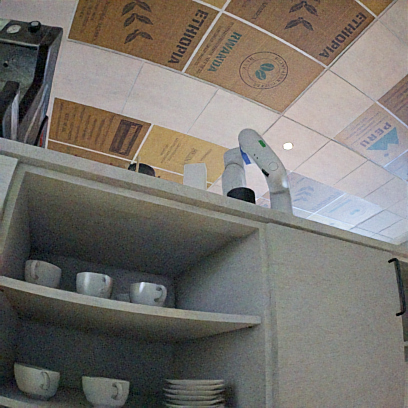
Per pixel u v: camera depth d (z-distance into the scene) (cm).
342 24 182.1
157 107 261.6
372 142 292.4
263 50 210.5
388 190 368.8
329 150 306.6
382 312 87.0
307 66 220.2
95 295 61.8
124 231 87.5
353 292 84.2
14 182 56.6
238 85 241.5
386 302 90.1
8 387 51.1
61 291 53.6
